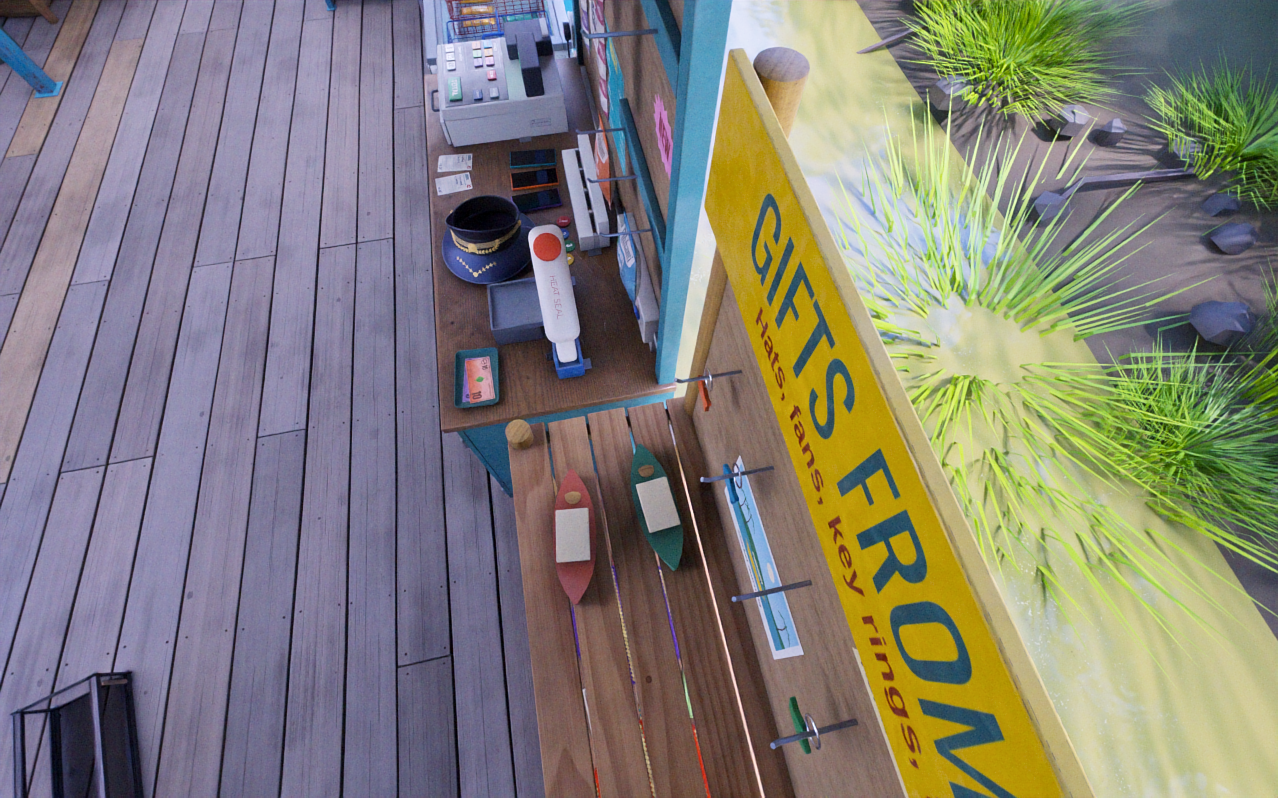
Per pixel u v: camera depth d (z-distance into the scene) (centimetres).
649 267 134.4
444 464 223.7
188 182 292.1
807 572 53.7
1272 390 252.4
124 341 248.0
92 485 218.4
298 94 324.6
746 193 44.1
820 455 38.9
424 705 185.8
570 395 141.3
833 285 32.6
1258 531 240.1
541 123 180.4
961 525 26.1
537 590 86.4
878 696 36.6
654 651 82.7
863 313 31.5
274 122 313.8
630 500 93.0
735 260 50.1
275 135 309.1
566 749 77.0
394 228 281.5
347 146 305.3
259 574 204.0
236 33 350.3
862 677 45.1
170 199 286.6
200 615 197.6
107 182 291.5
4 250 270.5
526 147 181.8
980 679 25.4
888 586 32.5
